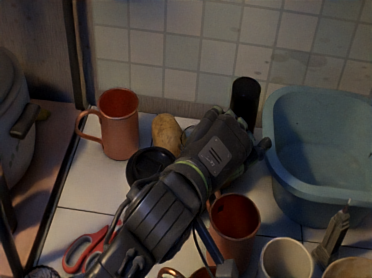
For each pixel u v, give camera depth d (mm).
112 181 840
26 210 783
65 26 842
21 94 750
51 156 871
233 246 662
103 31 883
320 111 872
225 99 954
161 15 848
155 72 930
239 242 656
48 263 719
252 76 911
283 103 852
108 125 818
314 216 765
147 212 470
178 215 479
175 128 836
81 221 777
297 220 792
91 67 940
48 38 906
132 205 480
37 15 875
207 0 819
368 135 853
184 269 729
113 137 832
